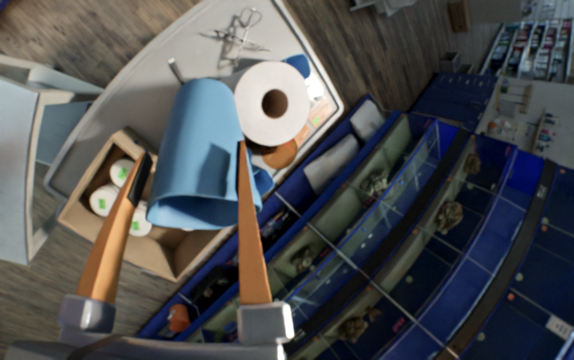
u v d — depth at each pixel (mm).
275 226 1627
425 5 1654
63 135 592
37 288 892
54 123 556
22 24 477
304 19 1191
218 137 112
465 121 1468
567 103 1111
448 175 1037
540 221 591
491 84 1447
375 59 1606
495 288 593
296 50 489
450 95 1733
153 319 1461
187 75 397
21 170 252
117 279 65
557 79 1985
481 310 584
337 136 1659
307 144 606
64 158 317
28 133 243
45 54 593
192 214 141
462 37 2283
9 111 210
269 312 51
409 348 895
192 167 92
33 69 486
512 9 1386
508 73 2795
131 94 354
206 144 104
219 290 1685
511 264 596
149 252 426
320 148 1621
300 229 1419
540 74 2100
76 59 690
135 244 404
